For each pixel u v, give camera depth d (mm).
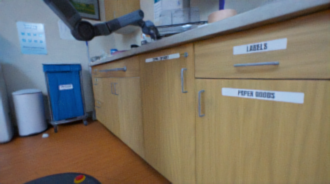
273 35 393
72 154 1398
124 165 1193
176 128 758
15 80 2003
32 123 1888
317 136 352
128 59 1099
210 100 576
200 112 588
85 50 2485
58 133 1933
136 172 1101
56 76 1928
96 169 1159
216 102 556
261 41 416
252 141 468
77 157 1342
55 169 1187
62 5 678
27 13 2021
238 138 504
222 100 535
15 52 1981
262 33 412
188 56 637
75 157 1344
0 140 1695
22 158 1382
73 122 2358
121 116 1351
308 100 356
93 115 2400
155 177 1039
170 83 754
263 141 443
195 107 646
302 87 361
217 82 542
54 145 1601
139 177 1047
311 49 342
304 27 346
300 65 359
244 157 495
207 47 557
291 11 332
